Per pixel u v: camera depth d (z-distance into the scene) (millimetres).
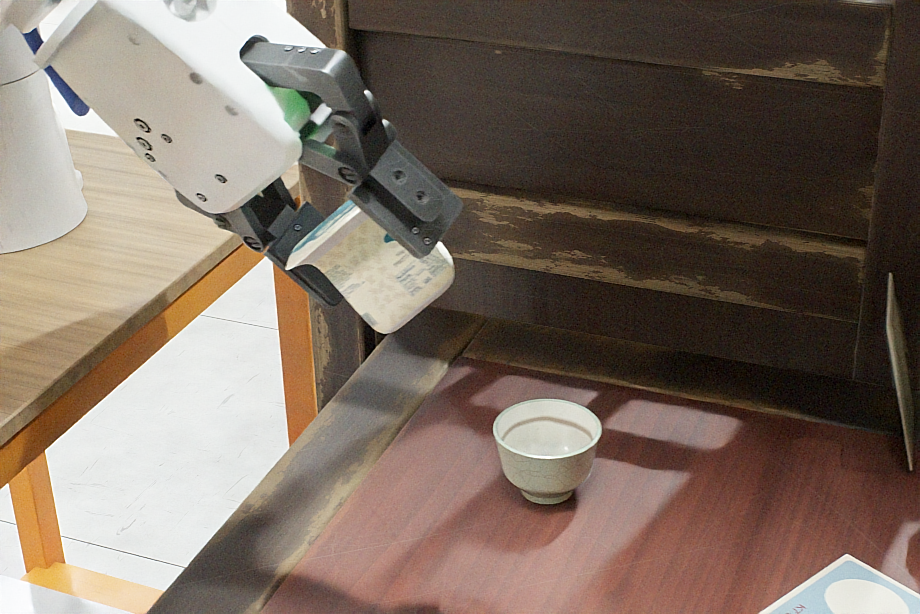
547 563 900
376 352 1110
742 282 1166
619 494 957
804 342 1188
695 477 970
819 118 1102
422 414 1040
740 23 1076
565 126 1181
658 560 900
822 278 1140
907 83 1045
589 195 1200
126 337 1220
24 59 1284
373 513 946
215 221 714
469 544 918
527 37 1141
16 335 1201
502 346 1112
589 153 1184
